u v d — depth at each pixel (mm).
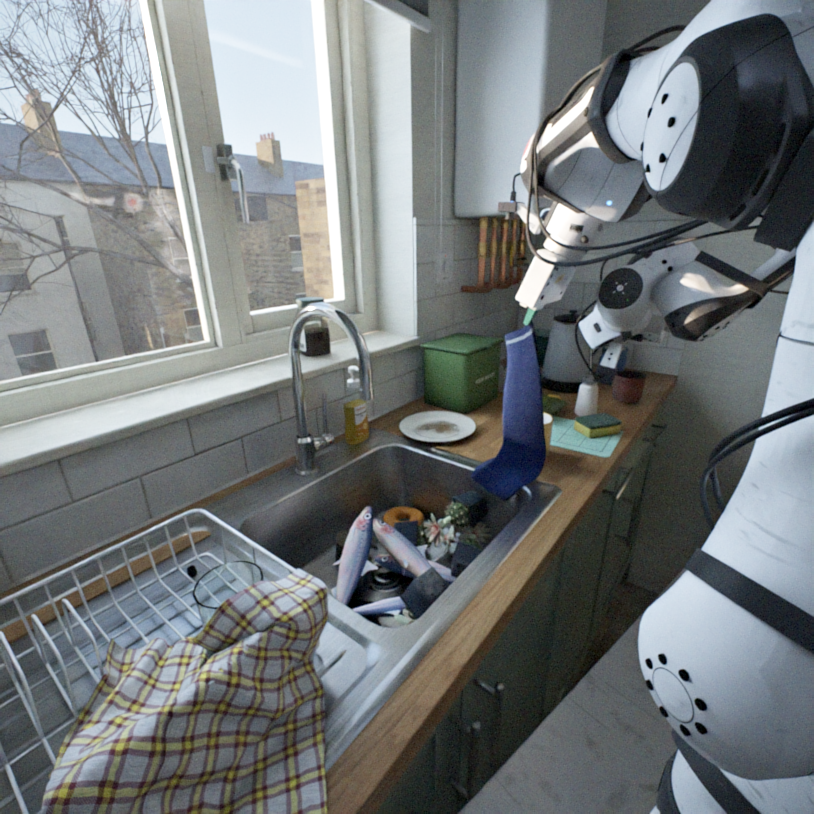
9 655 445
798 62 227
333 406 1108
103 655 553
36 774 428
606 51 1391
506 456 914
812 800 295
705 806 338
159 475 801
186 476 842
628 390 1274
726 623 246
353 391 1153
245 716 431
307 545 931
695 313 721
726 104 241
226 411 879
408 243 1232
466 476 972
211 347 1006
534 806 492
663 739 553
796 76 226
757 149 239
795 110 223
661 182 291
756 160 242
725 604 252
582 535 976
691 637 253
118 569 691
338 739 447
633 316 781
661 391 1391
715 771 326
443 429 1142
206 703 406
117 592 651
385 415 1255
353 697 489
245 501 857
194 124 857
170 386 910
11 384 746
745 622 241
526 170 628
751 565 254
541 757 537
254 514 818
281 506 861
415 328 1310
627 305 749
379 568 927
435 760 574
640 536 1800
